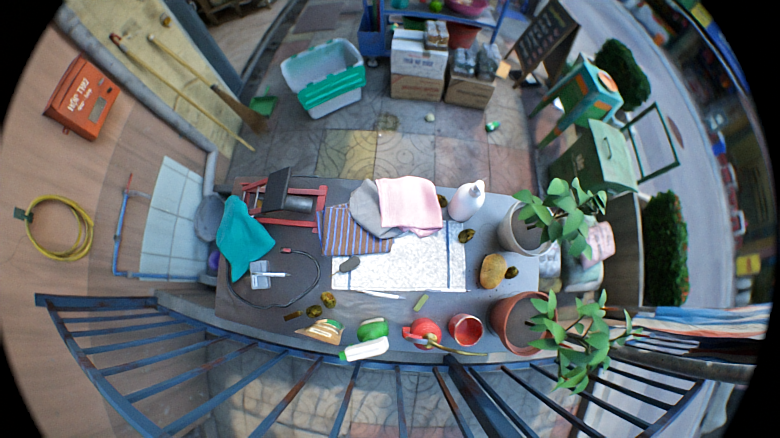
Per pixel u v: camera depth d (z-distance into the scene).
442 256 0.658
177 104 0.898
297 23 1.859
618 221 1.177
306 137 1.561
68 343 0.167
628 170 0.848
